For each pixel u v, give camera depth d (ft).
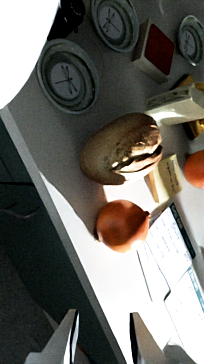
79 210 1.199
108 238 1.104
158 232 1.542
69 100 1.122
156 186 1.486
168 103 1.328
